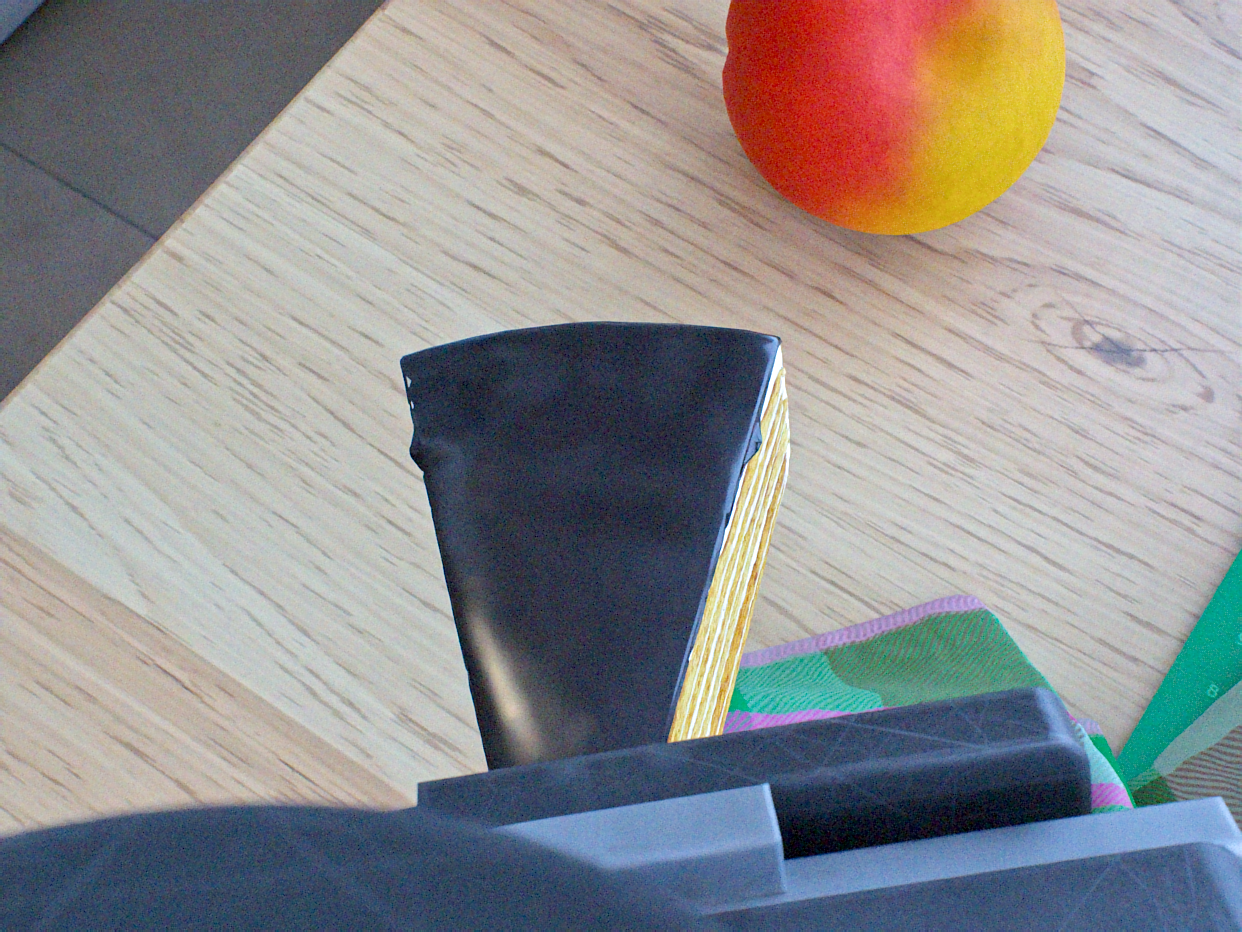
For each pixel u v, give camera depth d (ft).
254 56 4.702
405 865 0.179
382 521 1.325
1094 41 1.521
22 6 4.668
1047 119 1.328
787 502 1.333
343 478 1.341
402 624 1.289
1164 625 1.291
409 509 1.329
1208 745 1.197
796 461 1.348
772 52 1.293
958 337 1.395
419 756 1.246
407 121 1.485
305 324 1.399
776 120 1.303
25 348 4.316
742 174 1.462
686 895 0.489
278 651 1.280
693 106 1.492
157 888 0.187
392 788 1.237
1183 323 1.401
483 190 1.455
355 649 1.281
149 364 1.383
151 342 1.392
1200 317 1.403
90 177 4.533
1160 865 0.481
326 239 1.434
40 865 0.196
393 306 1.407
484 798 0.512
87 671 1.274
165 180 4.530
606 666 0.799
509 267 1.423
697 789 0.504
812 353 1.389
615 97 1.496
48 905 0.190
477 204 1.449
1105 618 1.293
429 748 1.249
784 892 0.491
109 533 1.321
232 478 1.340
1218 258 1.427
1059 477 1.342
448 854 0.178
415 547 1.316
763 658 1.268
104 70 4.679
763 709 1.155
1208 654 1.270
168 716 1.259
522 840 0.177
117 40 4.721
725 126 1.483
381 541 1.318
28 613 1.293
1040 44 1.300
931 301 1.409
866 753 0.508
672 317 1.403
